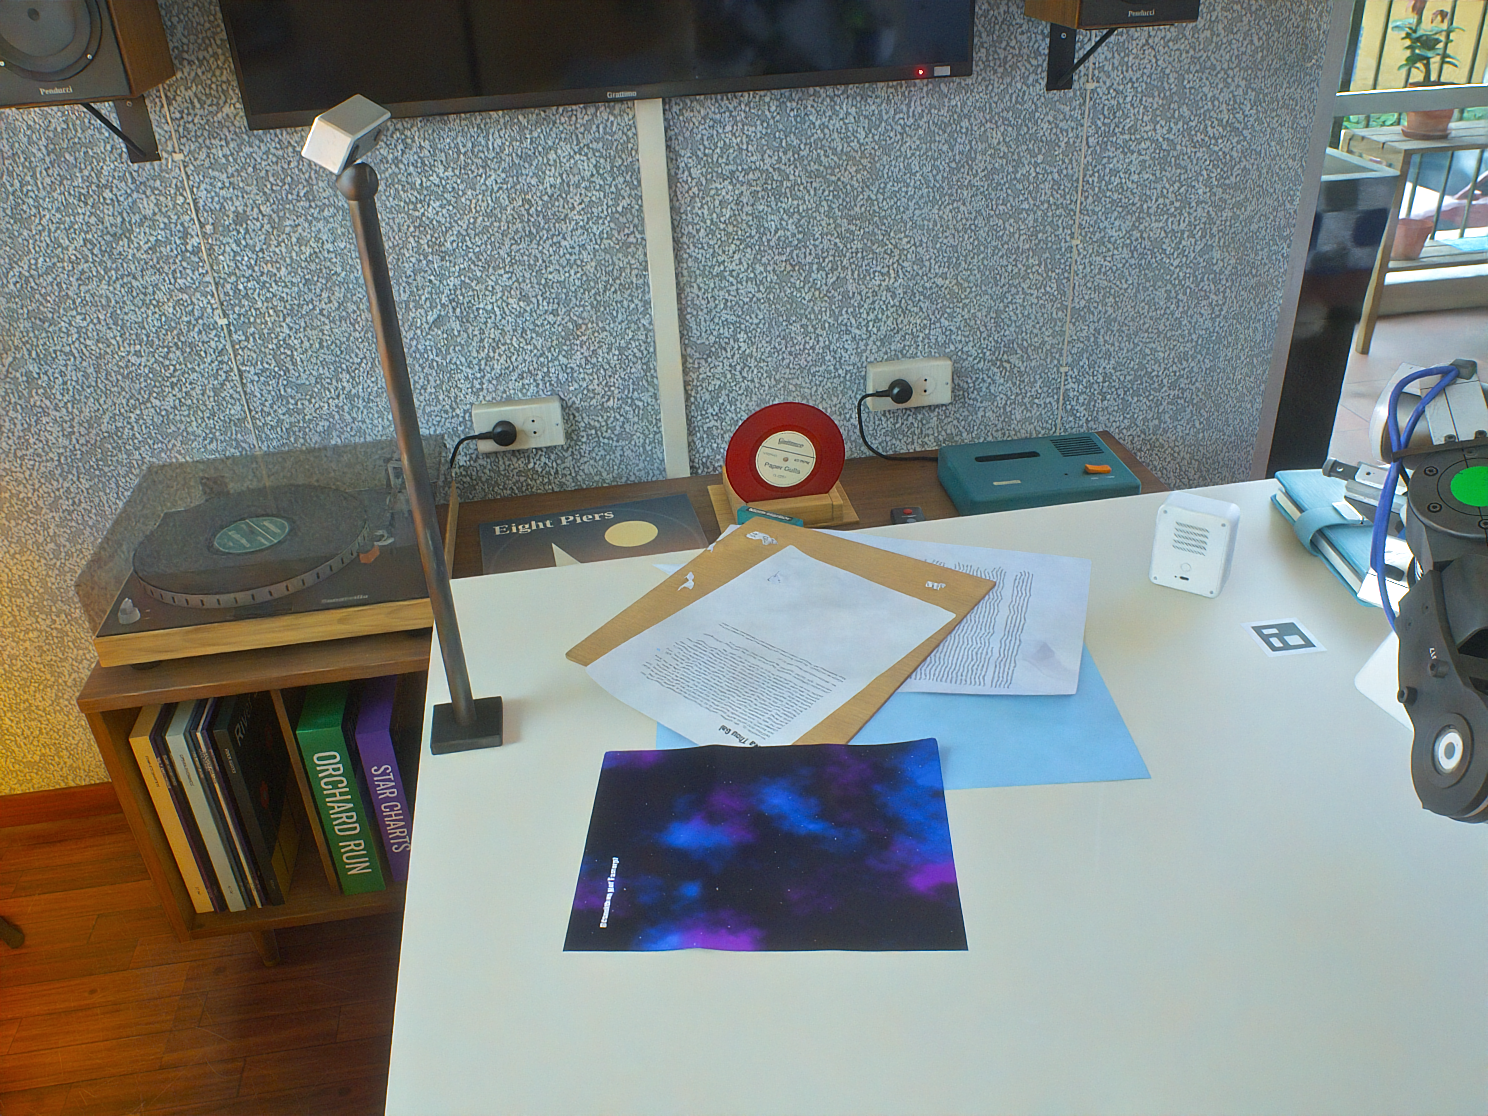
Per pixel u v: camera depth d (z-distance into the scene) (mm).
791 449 1684
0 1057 1641
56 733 1990
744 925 834
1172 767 957
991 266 1851
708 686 1073
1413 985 763
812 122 1700
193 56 1530
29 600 1864
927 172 1761
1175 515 1149
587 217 1714
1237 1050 728
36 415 1725
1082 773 955
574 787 969
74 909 1881
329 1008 1695
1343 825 891
